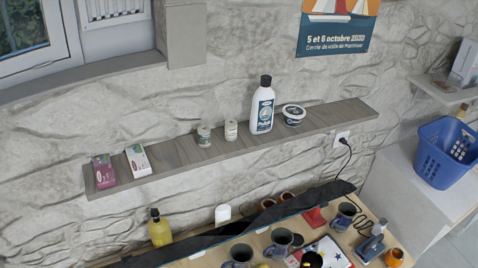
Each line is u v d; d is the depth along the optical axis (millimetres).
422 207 1463
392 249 1186
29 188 742
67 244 959
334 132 1332
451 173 1326
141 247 1186
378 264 1228
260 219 1179
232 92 918
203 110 909
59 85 618
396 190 1604
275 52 893
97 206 930
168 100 823
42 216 827
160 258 1010
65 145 732
